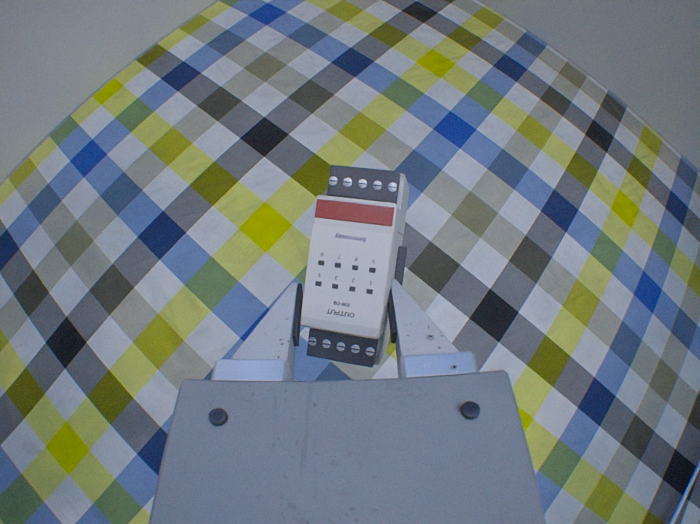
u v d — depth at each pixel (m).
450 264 0.570
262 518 0.097
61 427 0.461
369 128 0.636
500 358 0.531
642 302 0.567
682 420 0.505
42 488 0.431
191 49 0.680
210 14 0.715
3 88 0.484
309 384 0.132
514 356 0.532
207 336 0.520
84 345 0.502
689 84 0.574
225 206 0.580
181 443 0.115
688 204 0.640
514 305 0.556
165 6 0.639
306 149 0.617
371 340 0.185
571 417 0.506
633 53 0.613
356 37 0.704
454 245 0.580
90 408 0.475
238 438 0.117
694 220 0.629
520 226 0.596
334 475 0.108
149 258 0.549
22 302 0.513
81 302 0.521
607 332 0.549
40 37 0.483
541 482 0.475
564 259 0.583
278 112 0.638
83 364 0.494
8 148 0.551
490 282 0.565
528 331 0.544
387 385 0.131
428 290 0.556
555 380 0.523
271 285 0.547
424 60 0.694
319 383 0.132
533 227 0.597
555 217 0.605
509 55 0.718
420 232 0.583
